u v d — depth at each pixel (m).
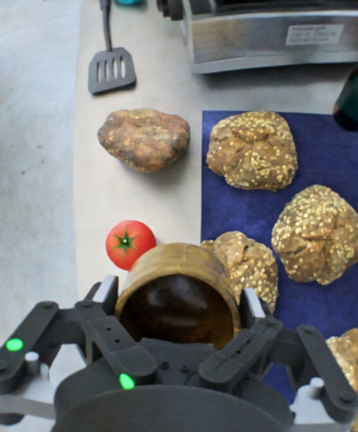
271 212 0.387
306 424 0.096
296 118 0.425
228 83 0.455
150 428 0.058
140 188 0.414
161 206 0.404
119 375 0.102
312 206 0.347
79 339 0.147
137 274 0.179
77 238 0.399
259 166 0.376
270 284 0.333
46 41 1.755
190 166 0.418
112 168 0.425
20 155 1.502
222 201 0.396
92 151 0.436
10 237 1.372
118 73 0.466
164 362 0.114
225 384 0.098
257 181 0.386
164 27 0.504
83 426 0.061
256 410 0.070
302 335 0.141
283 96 0.443
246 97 0.446
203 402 0.066
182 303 0.243
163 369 0.113
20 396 0.094
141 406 0.064
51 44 1.740
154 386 0.071
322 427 0.097
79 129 0.449
